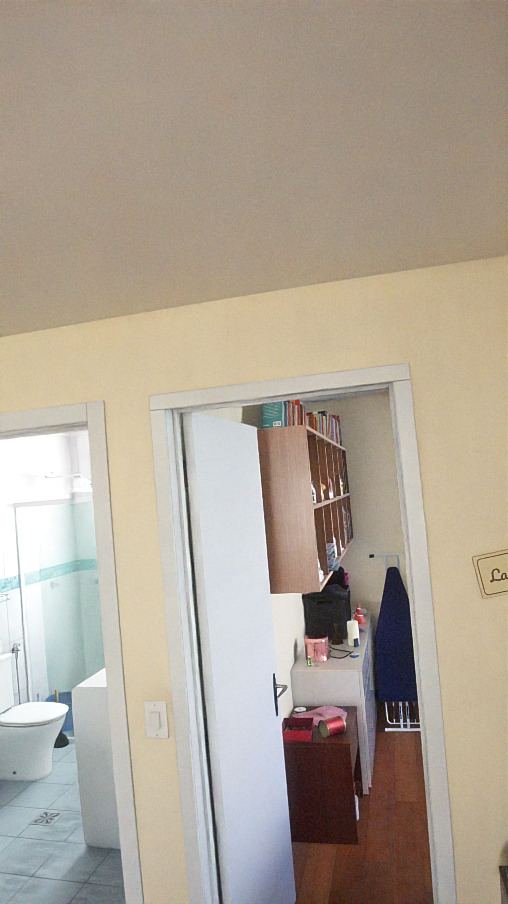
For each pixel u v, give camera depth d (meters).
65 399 1.933
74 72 0.787
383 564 4.886
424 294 1.675
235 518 2.252
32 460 5.001
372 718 3.886
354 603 4.928
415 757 3.737
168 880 1.779
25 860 2.922
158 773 1.801
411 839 2.861
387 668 4.355
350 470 4.985
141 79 0.815
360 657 3.617
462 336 1.645
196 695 1.840
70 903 2.569
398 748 3.890
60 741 4.349
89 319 1.899
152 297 1.744
